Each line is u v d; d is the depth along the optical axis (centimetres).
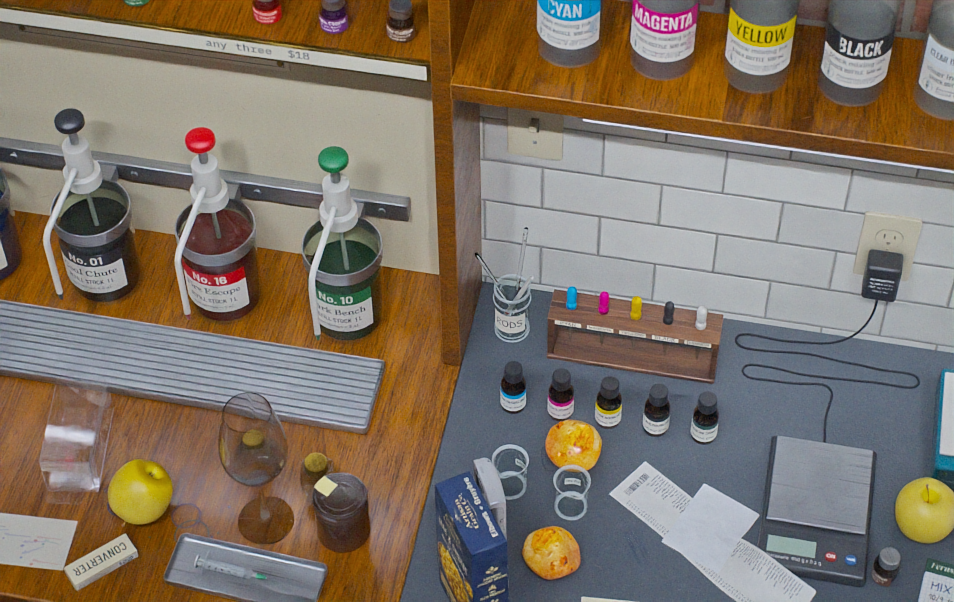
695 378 257.2
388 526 244.2
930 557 240.7
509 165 250.2
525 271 265.4
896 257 246.0
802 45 221.9
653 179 246.8
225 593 237.0
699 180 245.3
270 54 222.7
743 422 253.7
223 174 261.3
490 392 257.0
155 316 265.5
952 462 242.7
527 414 254.7
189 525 244.5
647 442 251.8
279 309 266.0
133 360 258.8
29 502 246.8
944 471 242.5
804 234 248.9
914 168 236.3
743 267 256.0
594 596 237.7
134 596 238.2
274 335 263.2
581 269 262.8
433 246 265.3
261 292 267.9
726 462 249.8
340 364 258.1
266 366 259.7
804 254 251.7
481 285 268.7
